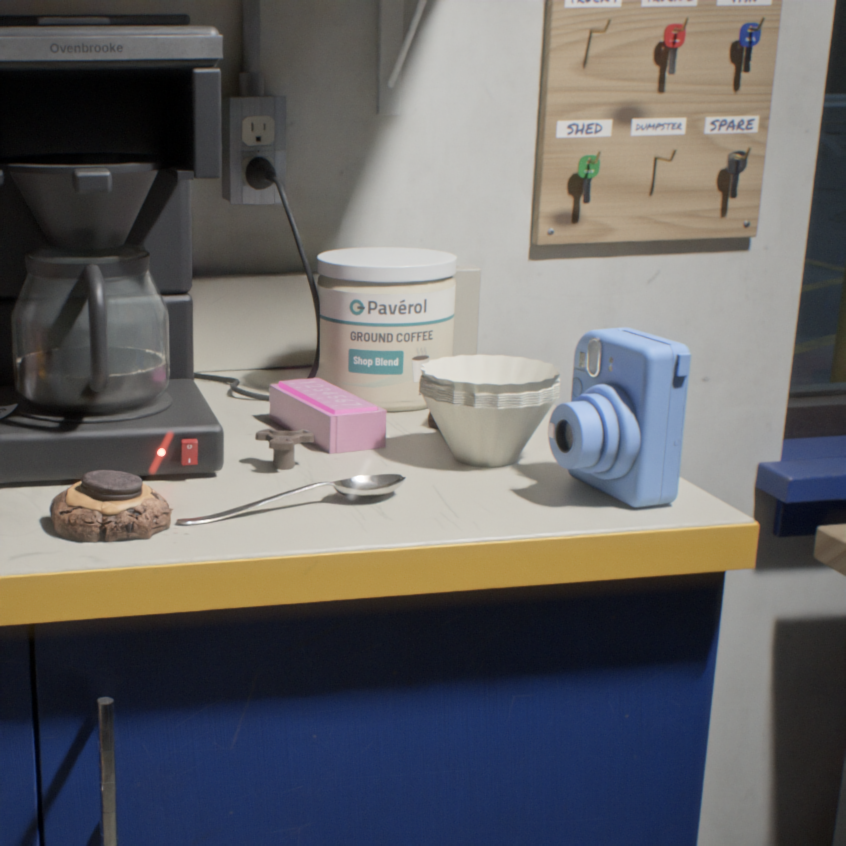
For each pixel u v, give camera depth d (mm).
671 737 1117
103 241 1149
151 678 1026
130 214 1150
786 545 1756
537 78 1532
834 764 1866
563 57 1514
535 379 1209
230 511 1064
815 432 1813
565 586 1062
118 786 1047
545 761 1104
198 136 1086
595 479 1112
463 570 1018
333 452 1229
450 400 1153
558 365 1634
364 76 1500
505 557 1020
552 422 1088
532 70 1529
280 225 1531
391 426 1314
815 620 1796
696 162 1574
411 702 1069
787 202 1623
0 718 1015
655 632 1087
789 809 1876
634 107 1543
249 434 1293
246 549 998
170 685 1031
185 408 1201
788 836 1888
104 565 974
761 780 1854
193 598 988
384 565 1006
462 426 1164
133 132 1244
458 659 1065
